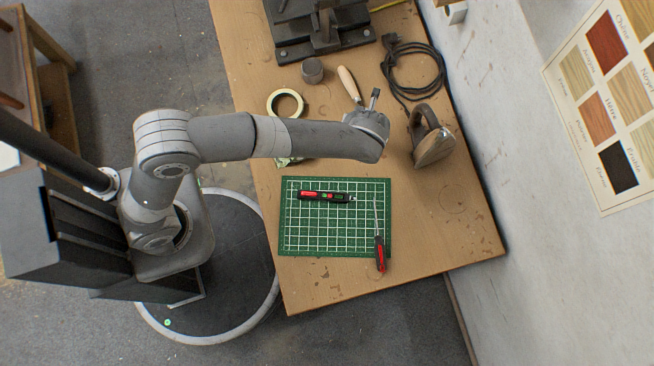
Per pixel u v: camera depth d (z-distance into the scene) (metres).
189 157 0.843
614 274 0.929
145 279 1.288
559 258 1.124
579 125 0.911
